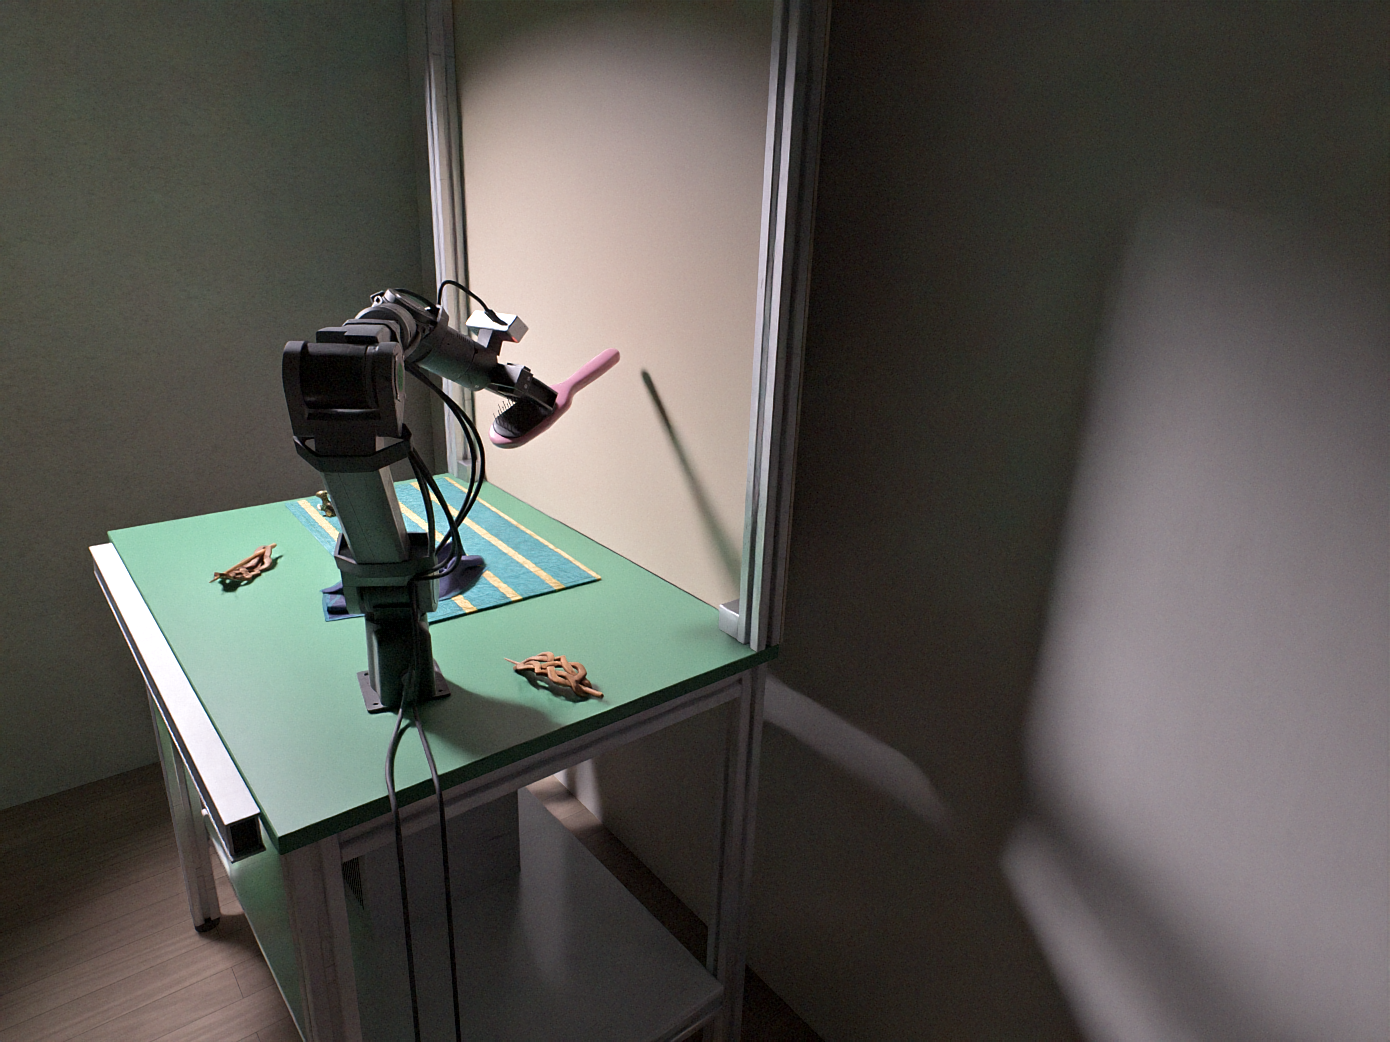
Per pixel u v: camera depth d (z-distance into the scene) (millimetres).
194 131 1844
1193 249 844
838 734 1353
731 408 1159
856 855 1373
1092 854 1050
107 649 2021
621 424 1359
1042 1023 1154
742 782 1224
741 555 1200
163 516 2014
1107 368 929
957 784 1190
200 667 1061
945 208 1042
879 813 1316
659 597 1292
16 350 1765
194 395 1984
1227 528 867
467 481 1737
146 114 1787
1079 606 1004
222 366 2002
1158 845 984
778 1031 1537
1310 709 839
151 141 1804
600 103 1249
